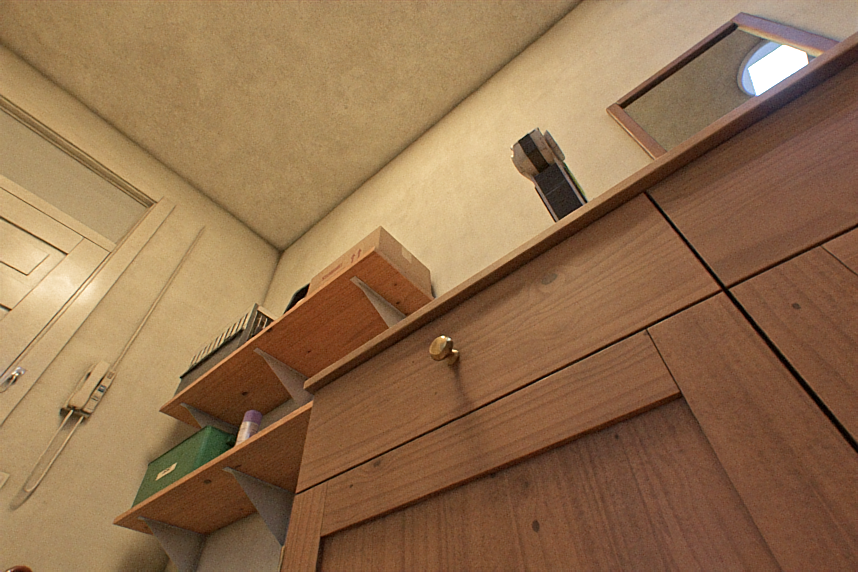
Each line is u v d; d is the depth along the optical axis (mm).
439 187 1960
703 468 315
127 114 2423
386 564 448
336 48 2241
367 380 654
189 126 2477
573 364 432
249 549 1329
